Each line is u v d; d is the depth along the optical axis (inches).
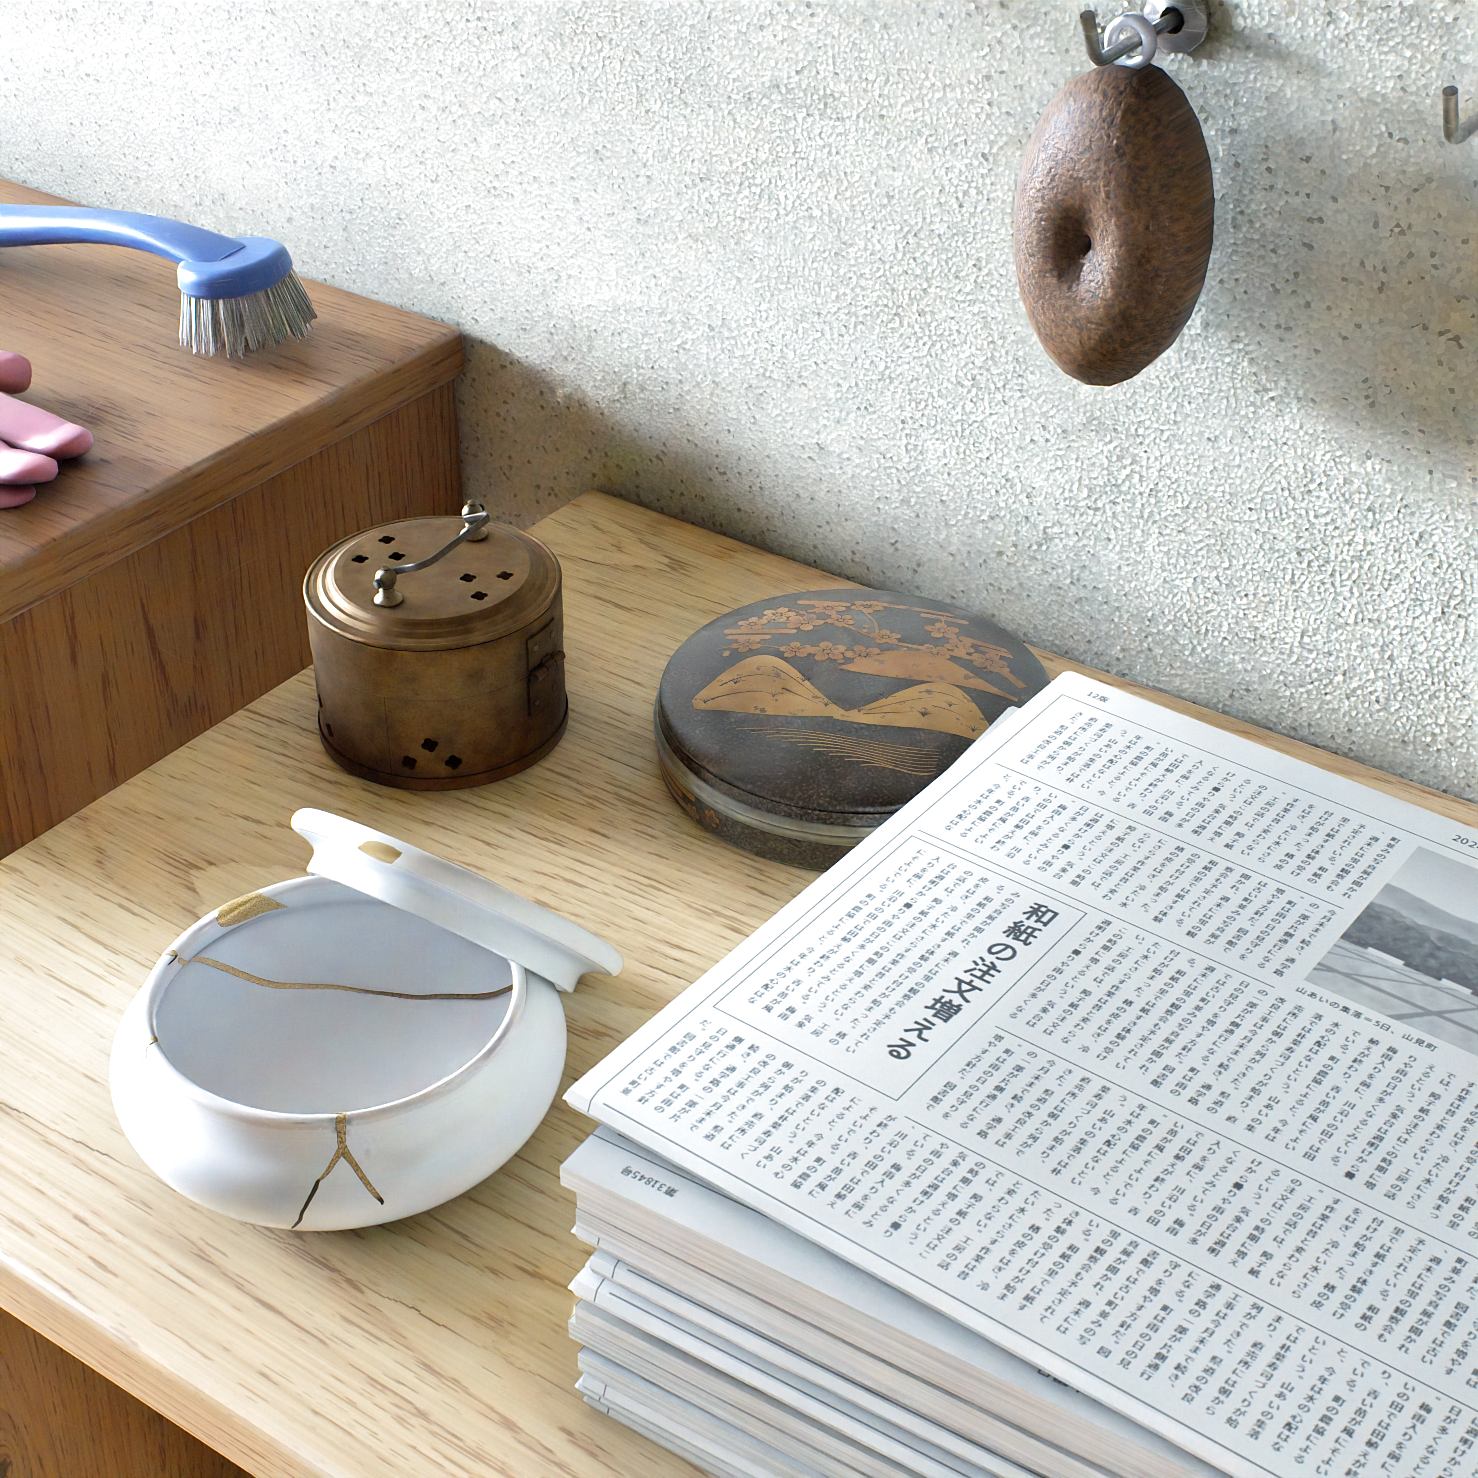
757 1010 19.91
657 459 34.10
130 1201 22.90
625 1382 19.87
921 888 21.31
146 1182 23.11
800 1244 18.14
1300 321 27.01
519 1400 20.93
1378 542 27.78
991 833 22.00
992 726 23.97
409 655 27.46
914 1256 17.62
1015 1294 17.31
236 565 32.95
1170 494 29.18
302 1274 22.14
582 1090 19.11
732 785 27.20
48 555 29.63
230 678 33.65
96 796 32.17
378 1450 20.47
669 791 28.50
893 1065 19.36
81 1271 22.15
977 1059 19.43
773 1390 18.77
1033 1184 18.25
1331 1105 19.02
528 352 34.61
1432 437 26.73
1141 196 25.34
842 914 20.99
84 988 25.51
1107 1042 19.61
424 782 28.49
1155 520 29.49
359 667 27.78
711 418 33.10
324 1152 21.60
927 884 21.36
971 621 29.86
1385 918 21.02
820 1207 18.02
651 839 27.81
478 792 28.57
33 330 34.79
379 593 27.88
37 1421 35.71
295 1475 20.65
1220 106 26.33
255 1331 21.56
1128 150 25.19
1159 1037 19.67
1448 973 20.40
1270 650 29.40
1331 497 27.86
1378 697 28.79
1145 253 25.64
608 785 28.71
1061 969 20.39
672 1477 20.26
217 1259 22.29
